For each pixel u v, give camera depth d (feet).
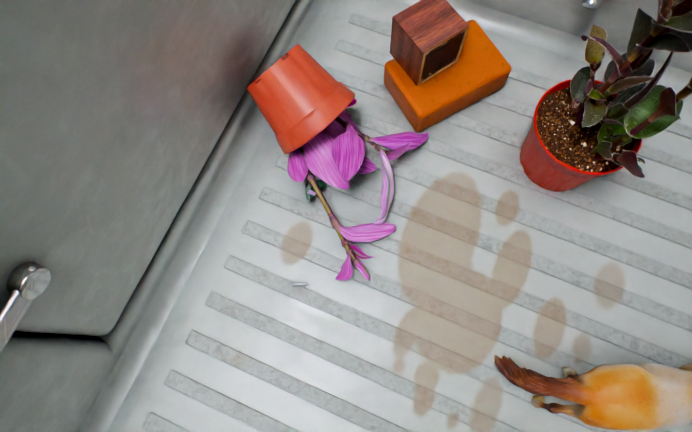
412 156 1.802
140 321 1.589
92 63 0.988
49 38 0.870
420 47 1.539
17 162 0.906
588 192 1.739
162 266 1.597
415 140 1.720
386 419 1.525
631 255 1.660
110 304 1.401
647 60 1.364
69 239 1.126
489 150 1.801
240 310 1.638
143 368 1.593
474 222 1.716
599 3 1.578
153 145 1.304
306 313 1.634
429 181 1.763
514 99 1.864
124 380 1.576
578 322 1.596
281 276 1.675
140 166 1.284
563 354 1.566
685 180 1.743
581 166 1.487
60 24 0.880
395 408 1.534
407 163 1.794
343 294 1.650
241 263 1.688
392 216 1.732
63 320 1.220
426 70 1.663
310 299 1.643
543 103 1.560
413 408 1.533
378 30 1.973
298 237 1.717
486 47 1.768
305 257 1.689
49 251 1.078
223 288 1.668
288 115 1.528
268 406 1.547
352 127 1.654
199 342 1.609
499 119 1.839
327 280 1.667
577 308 1.615
